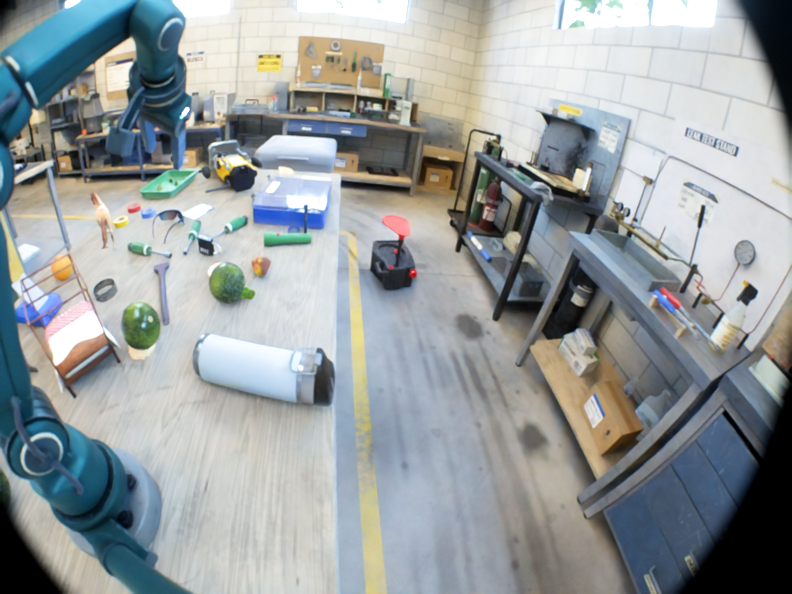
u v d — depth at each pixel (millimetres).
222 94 3272
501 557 762
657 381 1083
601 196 1640
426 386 1488
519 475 1064
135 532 200
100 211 663
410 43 3530
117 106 3313
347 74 3669
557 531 815
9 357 108
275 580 236
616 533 653
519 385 1524
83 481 162
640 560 500
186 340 528
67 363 321
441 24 3409
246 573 234
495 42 3052
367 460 1115
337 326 1781
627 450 937
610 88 1469
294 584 236
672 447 559
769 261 509
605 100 1536
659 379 1072
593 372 1383
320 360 440
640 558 504
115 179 3373
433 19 3371
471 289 2295
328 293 735
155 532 232
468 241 2603
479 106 3610
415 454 1158
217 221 963
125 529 185
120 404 367
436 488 1026
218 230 913
